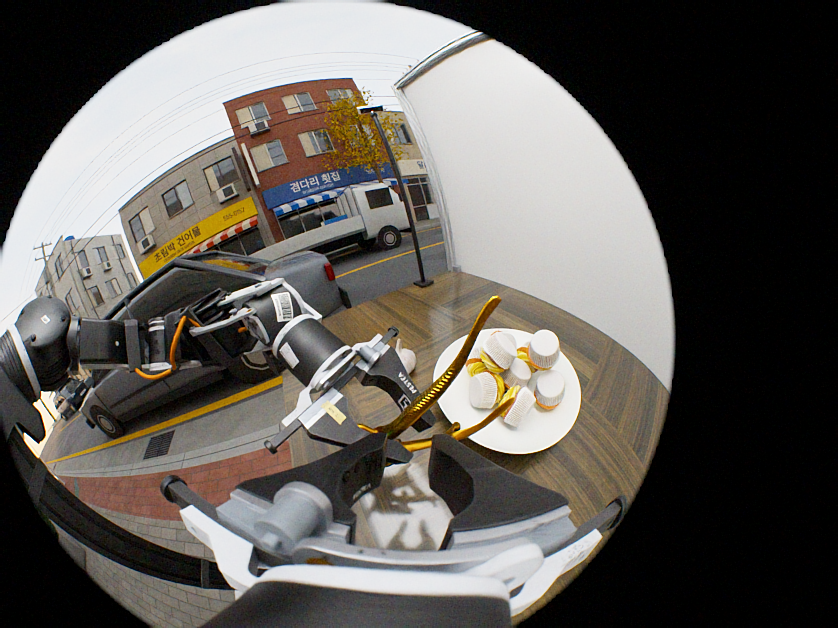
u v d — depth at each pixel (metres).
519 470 0.167
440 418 0.300
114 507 0.760
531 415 0.213
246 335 0.286
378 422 0.339
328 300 1.919
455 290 0.638
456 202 0.586
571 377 0.187
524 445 0.173
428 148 0.519
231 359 0.226
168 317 0.230
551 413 0.188
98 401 1.527
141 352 0.233
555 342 0.185
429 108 0.364
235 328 0.238
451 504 0.063
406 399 0.177
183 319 0.189
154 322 0.249
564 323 0.312
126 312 1.425
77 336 0.127
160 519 0.777
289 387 0.500
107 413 1.624
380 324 0.611
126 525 0.627
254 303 0.198
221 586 0.131
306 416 0.158
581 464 0.101
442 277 0.762
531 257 0.401
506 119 0.180
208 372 1.822
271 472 1.091
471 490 0.050
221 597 0.340
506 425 0.225
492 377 0.248
